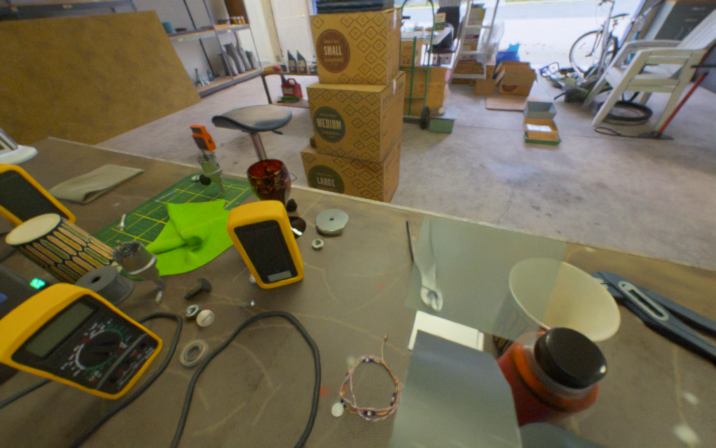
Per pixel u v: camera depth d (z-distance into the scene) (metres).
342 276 0.399
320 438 0.255
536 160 2.340
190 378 0.303
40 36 2.678
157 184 0.638
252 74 5.348
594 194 1.932
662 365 0.285
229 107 4.026
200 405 0.282
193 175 0.655
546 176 2.142
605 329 0.219
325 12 1.241
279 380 0.296
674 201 1.824
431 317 0.210
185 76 4.035
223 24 4.626
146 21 3.477
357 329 0.335
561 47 6.006
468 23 3.827
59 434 0.269
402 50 2.865
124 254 0.360
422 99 2.971
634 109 2.906
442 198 2.000
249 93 4.564
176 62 3.888
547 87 3.877
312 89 1.414
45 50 2.722
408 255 0.423
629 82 2.489
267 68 3.205
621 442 0.240
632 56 3.249
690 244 1.534
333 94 1.383
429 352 0.121
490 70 3.904
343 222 0.472
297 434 0.258
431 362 0.112
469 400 0.098
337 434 0.256
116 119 3.343
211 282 0.405
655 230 1.631
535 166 2.266
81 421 0.277
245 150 2.839
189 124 3.556
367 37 1.236
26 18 2.895
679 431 0.244
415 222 0.482
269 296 0.380
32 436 0.269
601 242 1.583
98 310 0.258
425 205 1.948
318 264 0.420
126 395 0.293
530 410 0.188
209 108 4.045
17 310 0.219
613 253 0.403
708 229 1.613
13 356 0.205
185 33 4.080
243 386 0.293
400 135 1.823
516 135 2.738
